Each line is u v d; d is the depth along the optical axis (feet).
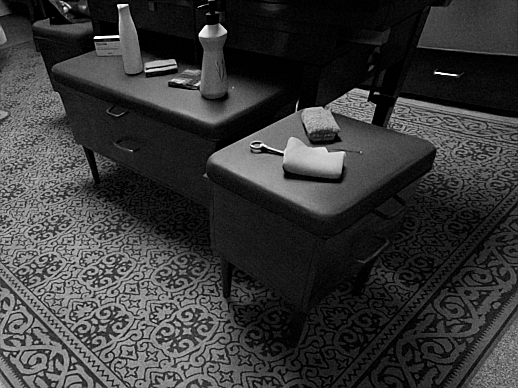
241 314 3.409
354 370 2.943
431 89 5.592
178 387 2.993
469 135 5.002
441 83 5.473
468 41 4.961
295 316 2.800
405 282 3.476
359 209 2.083
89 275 3.930
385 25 2.490
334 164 2.148
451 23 4.979
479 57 5.057
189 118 2.961
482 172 4.453
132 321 3.474
